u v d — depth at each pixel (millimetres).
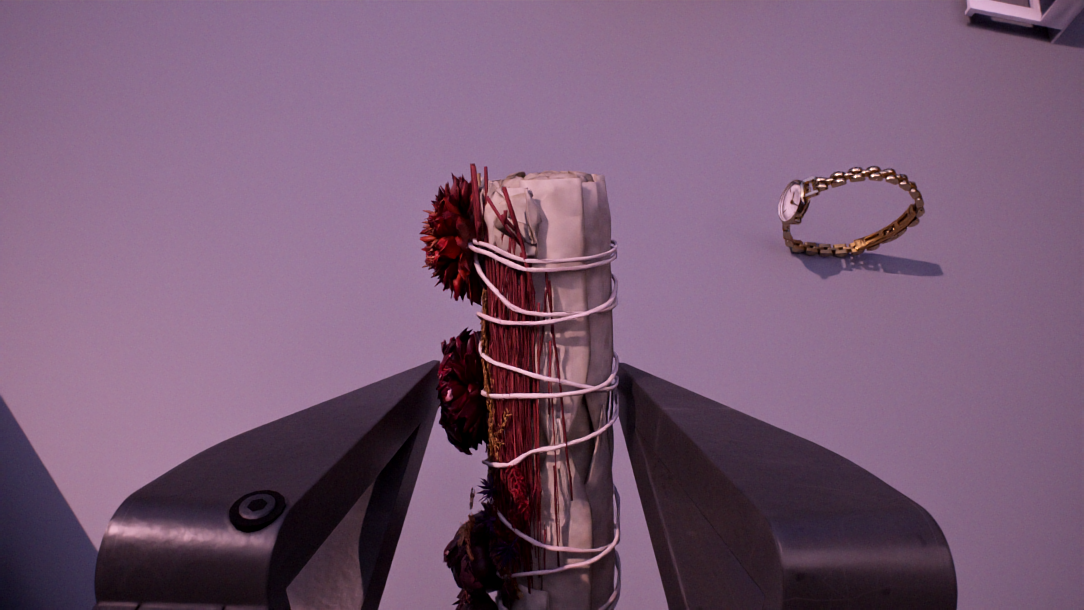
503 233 115
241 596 68
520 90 368
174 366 270
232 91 361
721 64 384
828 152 347
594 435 122
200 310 285
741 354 280
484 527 130
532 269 113
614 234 314
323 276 296
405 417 117
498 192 114
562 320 114
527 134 349
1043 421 267
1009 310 296
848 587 68
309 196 322
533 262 112
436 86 368
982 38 404
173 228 309
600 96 367
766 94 371
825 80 379
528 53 385
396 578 229
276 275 296
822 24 408
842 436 261
